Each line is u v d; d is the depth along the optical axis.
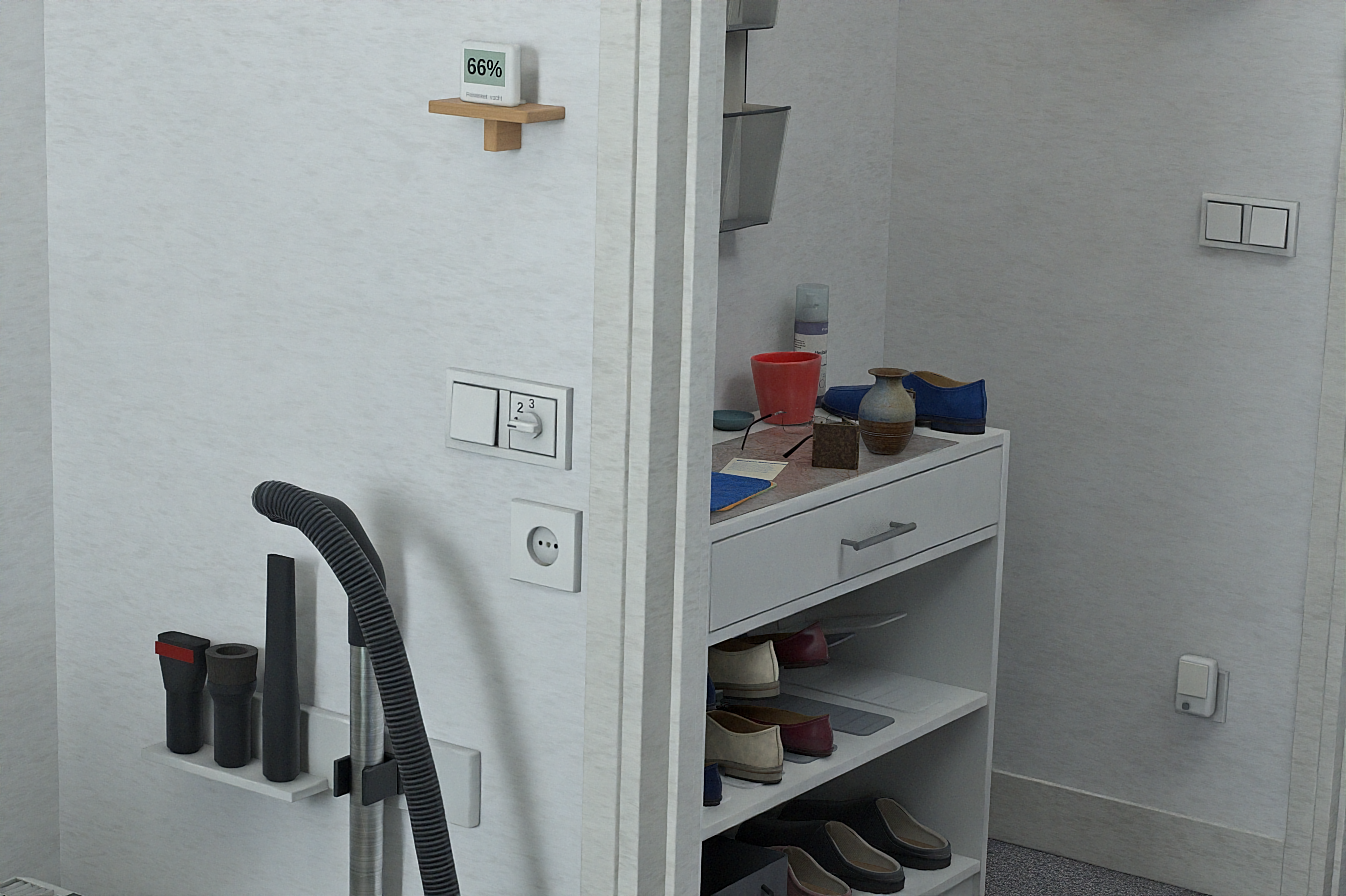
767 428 4.273
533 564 2.847
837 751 4.100
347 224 2.929
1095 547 4.542
